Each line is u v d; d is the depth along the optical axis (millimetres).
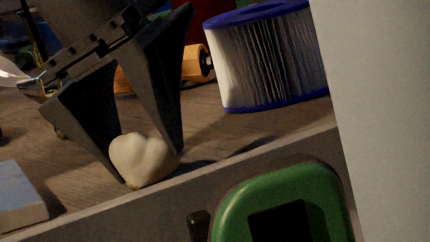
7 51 2264
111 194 908
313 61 1088
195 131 1069
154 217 699
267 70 1075
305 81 1081
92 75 948
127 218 692
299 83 1079
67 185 979
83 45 896
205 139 1023
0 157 1187
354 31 388
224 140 1000
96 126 919
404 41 378
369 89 390
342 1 388
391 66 383
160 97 894
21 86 1369
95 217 684
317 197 605
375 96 389
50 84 909
